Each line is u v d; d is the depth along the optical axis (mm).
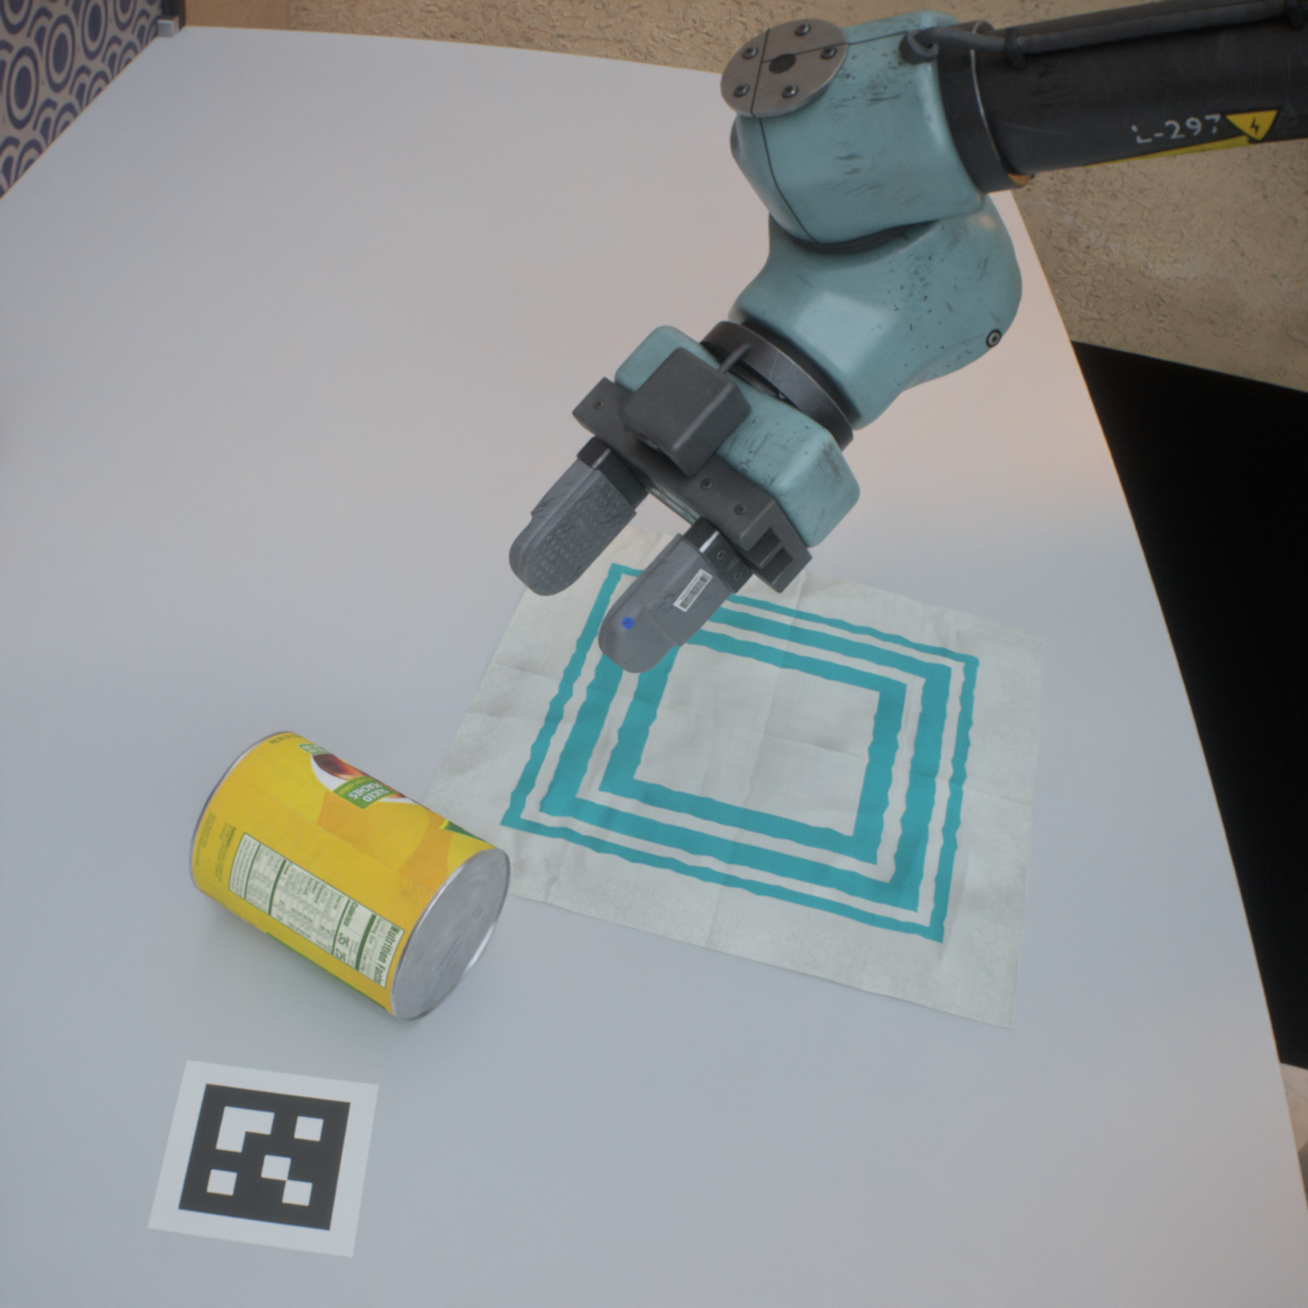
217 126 1201
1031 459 937
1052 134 461
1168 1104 603
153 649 740
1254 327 2690
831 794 709
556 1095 586
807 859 680
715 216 1140
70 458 847
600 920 648
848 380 551
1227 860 705
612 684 748
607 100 1303
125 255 1025
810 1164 573
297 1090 577
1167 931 670
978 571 846
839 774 719
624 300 1026
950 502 891
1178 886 690
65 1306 503
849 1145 580
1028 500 903
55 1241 520
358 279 1017
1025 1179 574
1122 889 686
